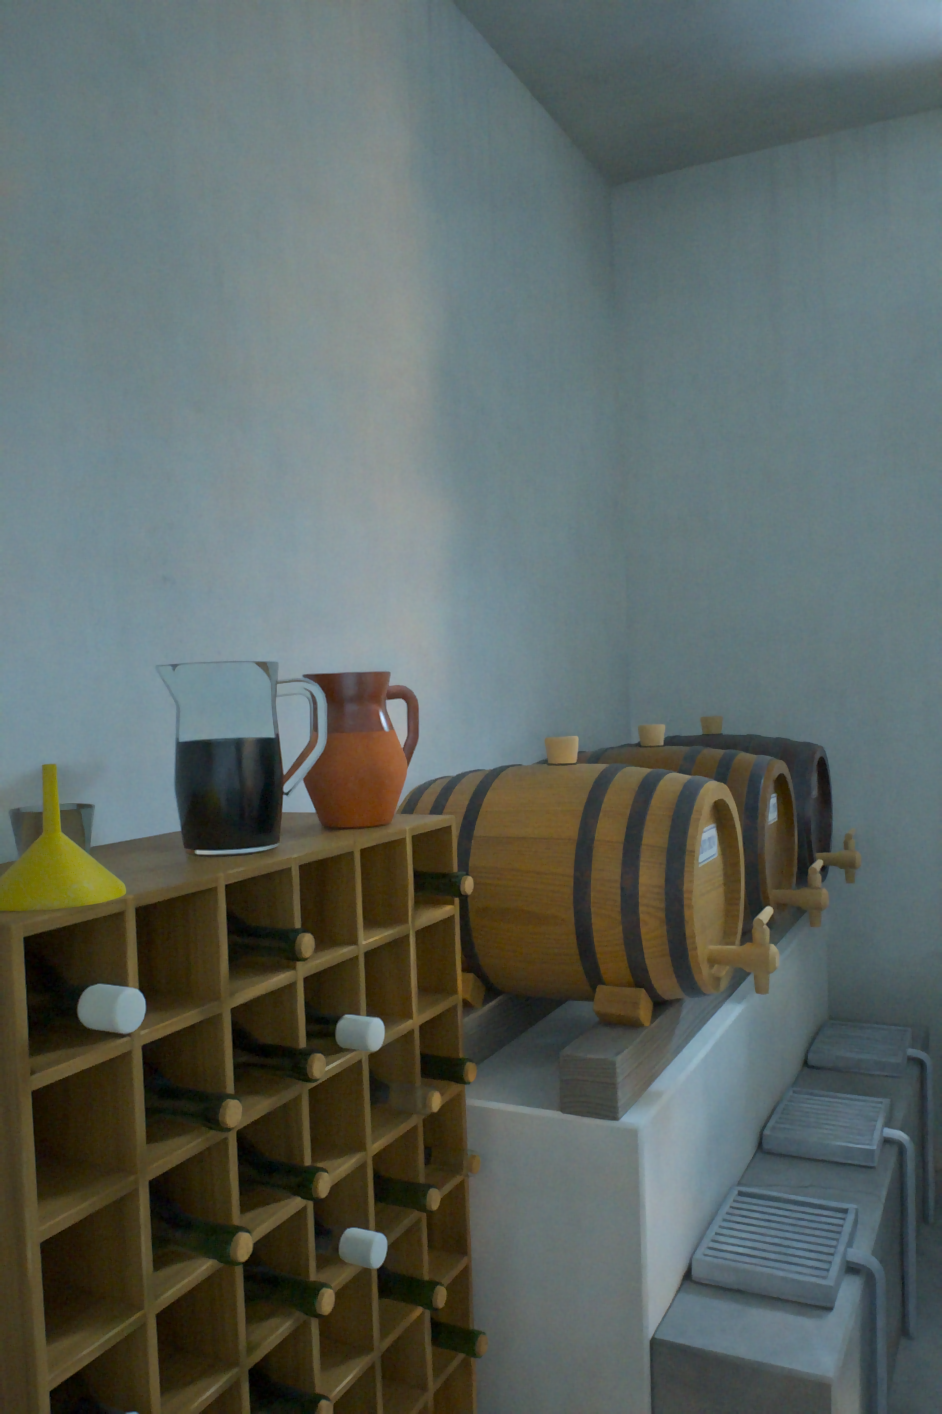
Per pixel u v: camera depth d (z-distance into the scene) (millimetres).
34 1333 773
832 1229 1550
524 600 2296
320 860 1187
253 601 1483
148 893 892
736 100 2459
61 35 1195
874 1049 2309
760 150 2697
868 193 2587
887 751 2609
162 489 1328
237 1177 979
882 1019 2630
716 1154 1681
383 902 1284
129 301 1284
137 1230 873
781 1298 1438
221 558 1425
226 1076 971
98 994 809
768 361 2706
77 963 893
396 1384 1293
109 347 1254
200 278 1399
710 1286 1480
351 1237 1106
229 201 1455
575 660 2551
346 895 1173
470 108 2126
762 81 2382
